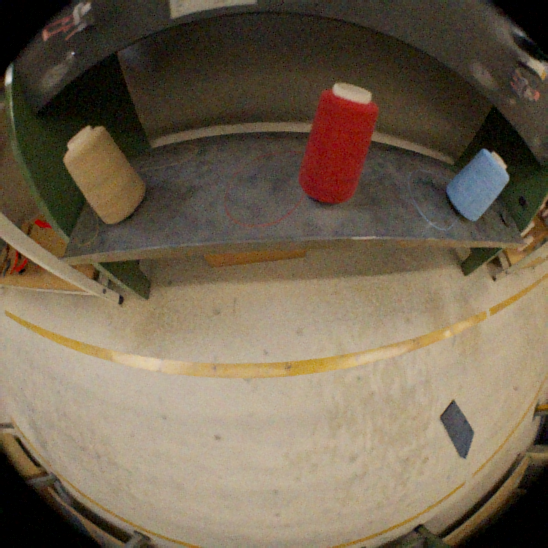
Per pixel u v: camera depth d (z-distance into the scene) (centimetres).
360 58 36.9
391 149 42.1
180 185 32.3
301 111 59.3
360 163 22.5
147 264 69.7
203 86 45.3
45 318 51.3
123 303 62.0
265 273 70.7
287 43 34.1
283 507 31.9
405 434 44.9
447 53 9.4
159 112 49.8
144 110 46.7
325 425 49.0
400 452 41.4
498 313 65.0
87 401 40.8
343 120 17.0
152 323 60.2
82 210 30.0
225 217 29.3
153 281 66.9
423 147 68.9
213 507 29.2
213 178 33.0
